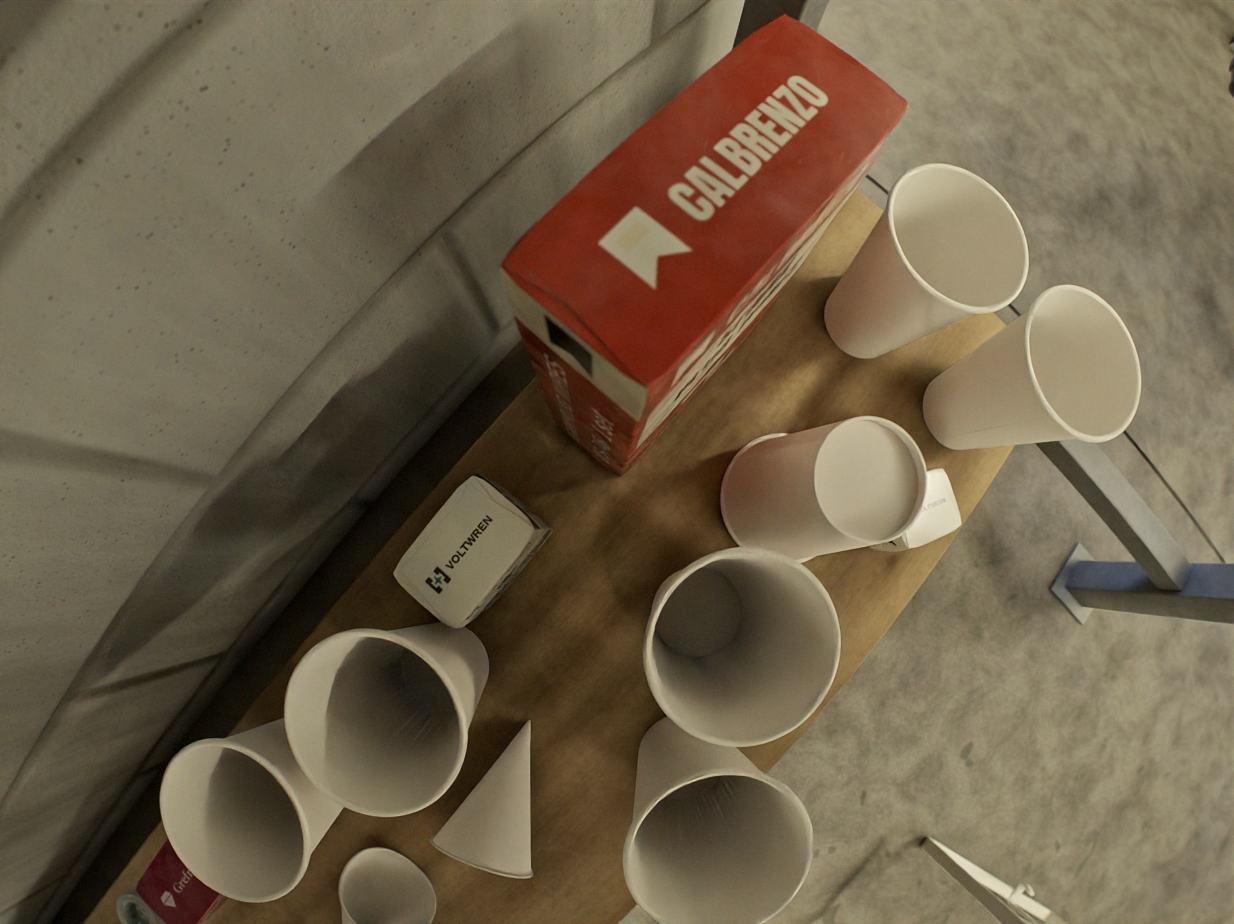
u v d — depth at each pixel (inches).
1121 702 21.96
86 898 20.43
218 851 10.00
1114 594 19.50
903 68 25.64
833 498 10.44
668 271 6.44
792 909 21.02
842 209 16.63
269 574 18.58
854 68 6.83
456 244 14.35
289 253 9.61
